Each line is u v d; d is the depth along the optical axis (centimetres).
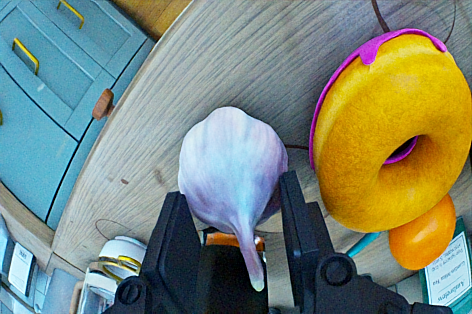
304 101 10.9
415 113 6.0
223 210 9.8
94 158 14.7
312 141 10.5
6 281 45.3
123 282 6.7
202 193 9.6
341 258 6.1
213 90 10.9
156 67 10.1
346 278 5.7
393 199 10.2
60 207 41.1
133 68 74.3
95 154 14.4
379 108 6.5
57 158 43.9
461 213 17.6
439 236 11.2
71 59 54.1
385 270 27.3
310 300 6.2
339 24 8.1
